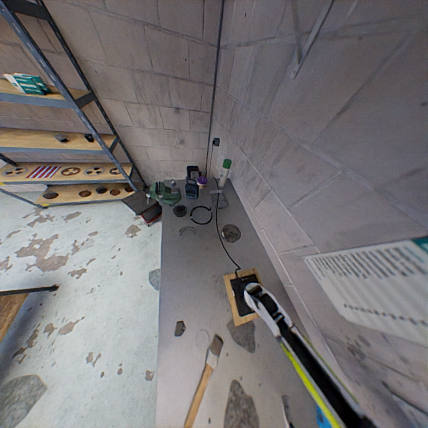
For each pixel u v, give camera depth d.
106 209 1.540
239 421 0.306
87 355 0.817
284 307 0.479
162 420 0.291
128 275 1.137
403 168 0.207
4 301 0.801
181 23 0.744
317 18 0.296
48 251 1.155
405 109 0.198
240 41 0.611
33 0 0.600
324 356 0.390
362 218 0.264
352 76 0.252
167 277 0.480
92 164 1.349
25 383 0.718
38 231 1.251
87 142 1.019
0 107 0.876
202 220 0.681
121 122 1.113
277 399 0.337
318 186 0.343
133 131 1.198
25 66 0.754
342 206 0.295
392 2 0.198
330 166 0.309
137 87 0.941
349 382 0.329
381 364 0.265
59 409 0.687
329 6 0.268
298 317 0.466
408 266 0.213
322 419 0.320
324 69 0.296
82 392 0.730
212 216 0.698
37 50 0.550
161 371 0.336
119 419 0.696
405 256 0.214
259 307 0.342
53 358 0.788
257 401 0.330
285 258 0.502
